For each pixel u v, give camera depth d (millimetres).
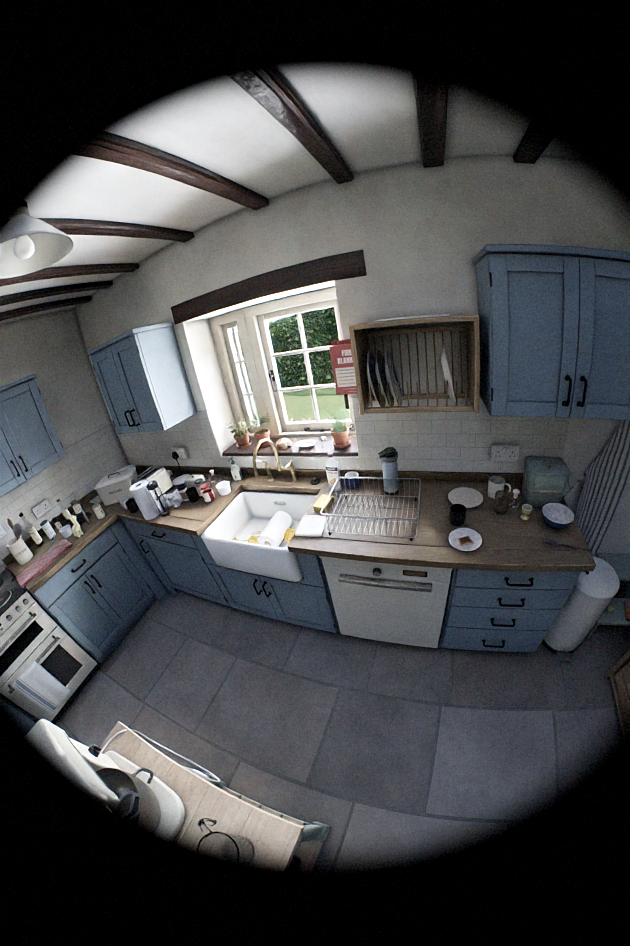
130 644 1836
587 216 747
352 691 1455
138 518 1754
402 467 1656
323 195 1067
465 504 1381
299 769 1084
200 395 1863
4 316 1141
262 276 1351
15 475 1343
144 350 1475
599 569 1136
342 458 1752
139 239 1152
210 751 1172
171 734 1247
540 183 755
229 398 2110
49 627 1296
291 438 2075
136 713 1346
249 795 962
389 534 1307
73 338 1885
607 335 757
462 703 1259
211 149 625
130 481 2001
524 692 1202
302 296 1589
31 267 534
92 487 2169
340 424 1741
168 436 2151
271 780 1036
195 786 518
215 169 756
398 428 1549
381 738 1186
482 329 1092
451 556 1120
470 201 907
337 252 1199
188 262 1413
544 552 1014
